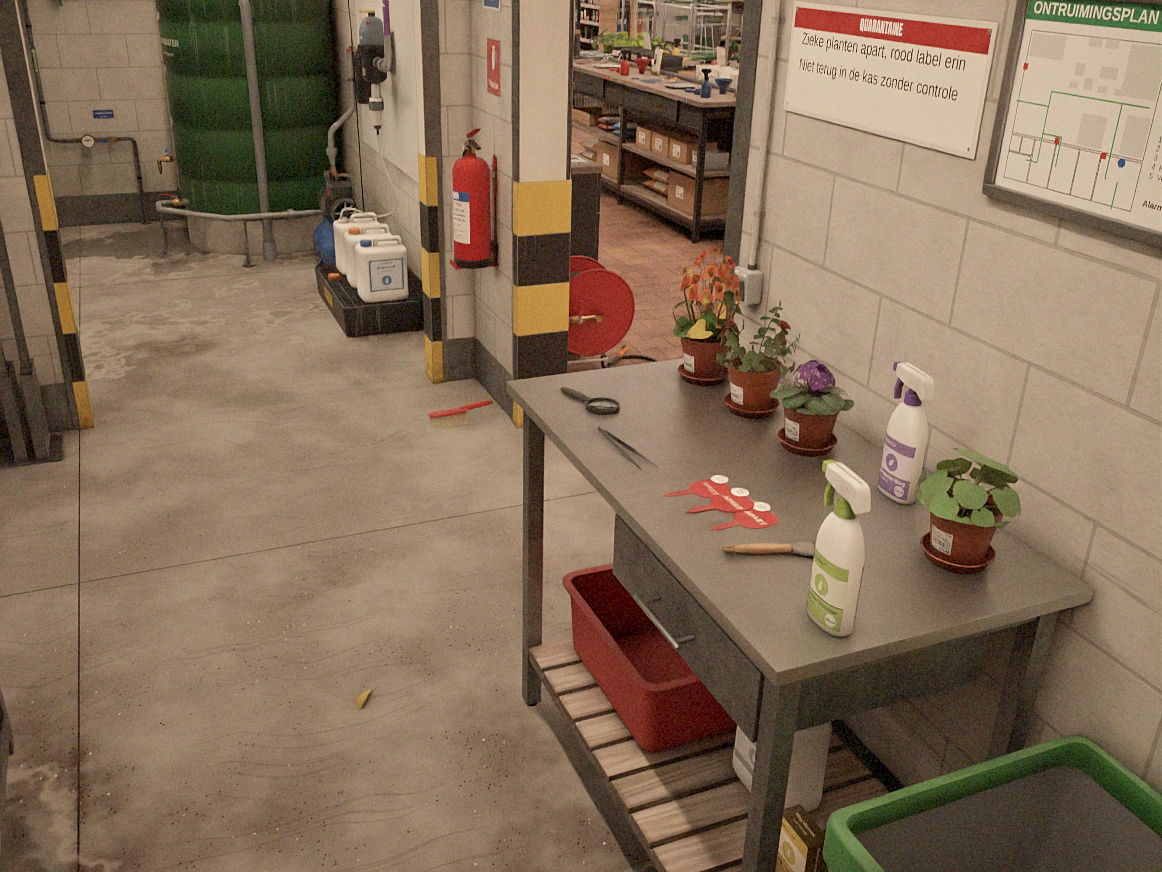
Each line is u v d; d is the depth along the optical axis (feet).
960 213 6.189
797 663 4.968
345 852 7.641
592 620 8.070
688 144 23.563
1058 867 6.029
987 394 6.197
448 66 13.941
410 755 8.564
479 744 8.704
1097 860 5.769
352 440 13.849
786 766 5.363
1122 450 5.381
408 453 13.550
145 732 8.718
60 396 13.664
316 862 7.552
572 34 12.494
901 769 7.492
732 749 7.780
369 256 17.059
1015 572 5.755
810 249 7.607
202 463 13.130
